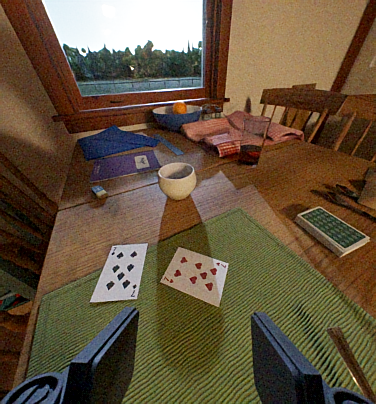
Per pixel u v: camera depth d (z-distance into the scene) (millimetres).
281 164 509
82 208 366
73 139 816
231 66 980
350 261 247
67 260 263
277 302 204
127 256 261
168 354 169
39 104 692
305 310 196
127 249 272
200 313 197
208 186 422
